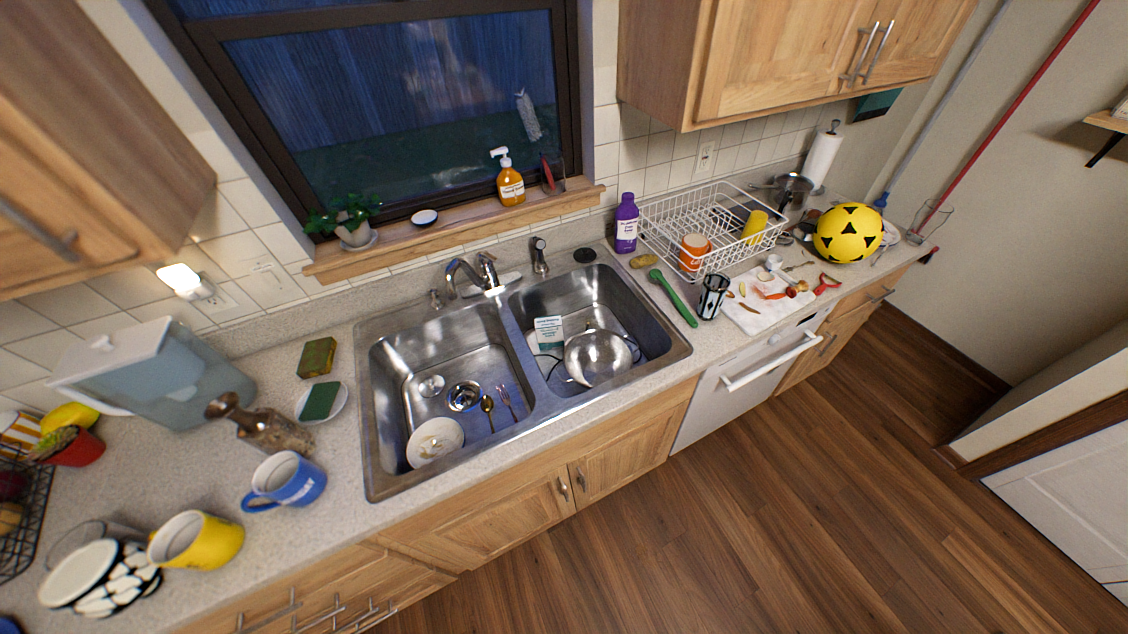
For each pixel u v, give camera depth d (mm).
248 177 714
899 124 1768
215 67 649
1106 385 1088
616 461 1174
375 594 955
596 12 818
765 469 1612
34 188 383
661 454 1396
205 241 748
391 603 1035
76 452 706
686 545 1411
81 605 491
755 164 1448
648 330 1086
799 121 1400
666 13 706
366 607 992
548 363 1148
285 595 713
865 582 1316
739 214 1393
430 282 1069
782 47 749
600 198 1192
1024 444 1321
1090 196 1360
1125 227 1309
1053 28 1296
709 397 1226
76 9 476
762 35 707
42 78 393
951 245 1830
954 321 1935
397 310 1046
